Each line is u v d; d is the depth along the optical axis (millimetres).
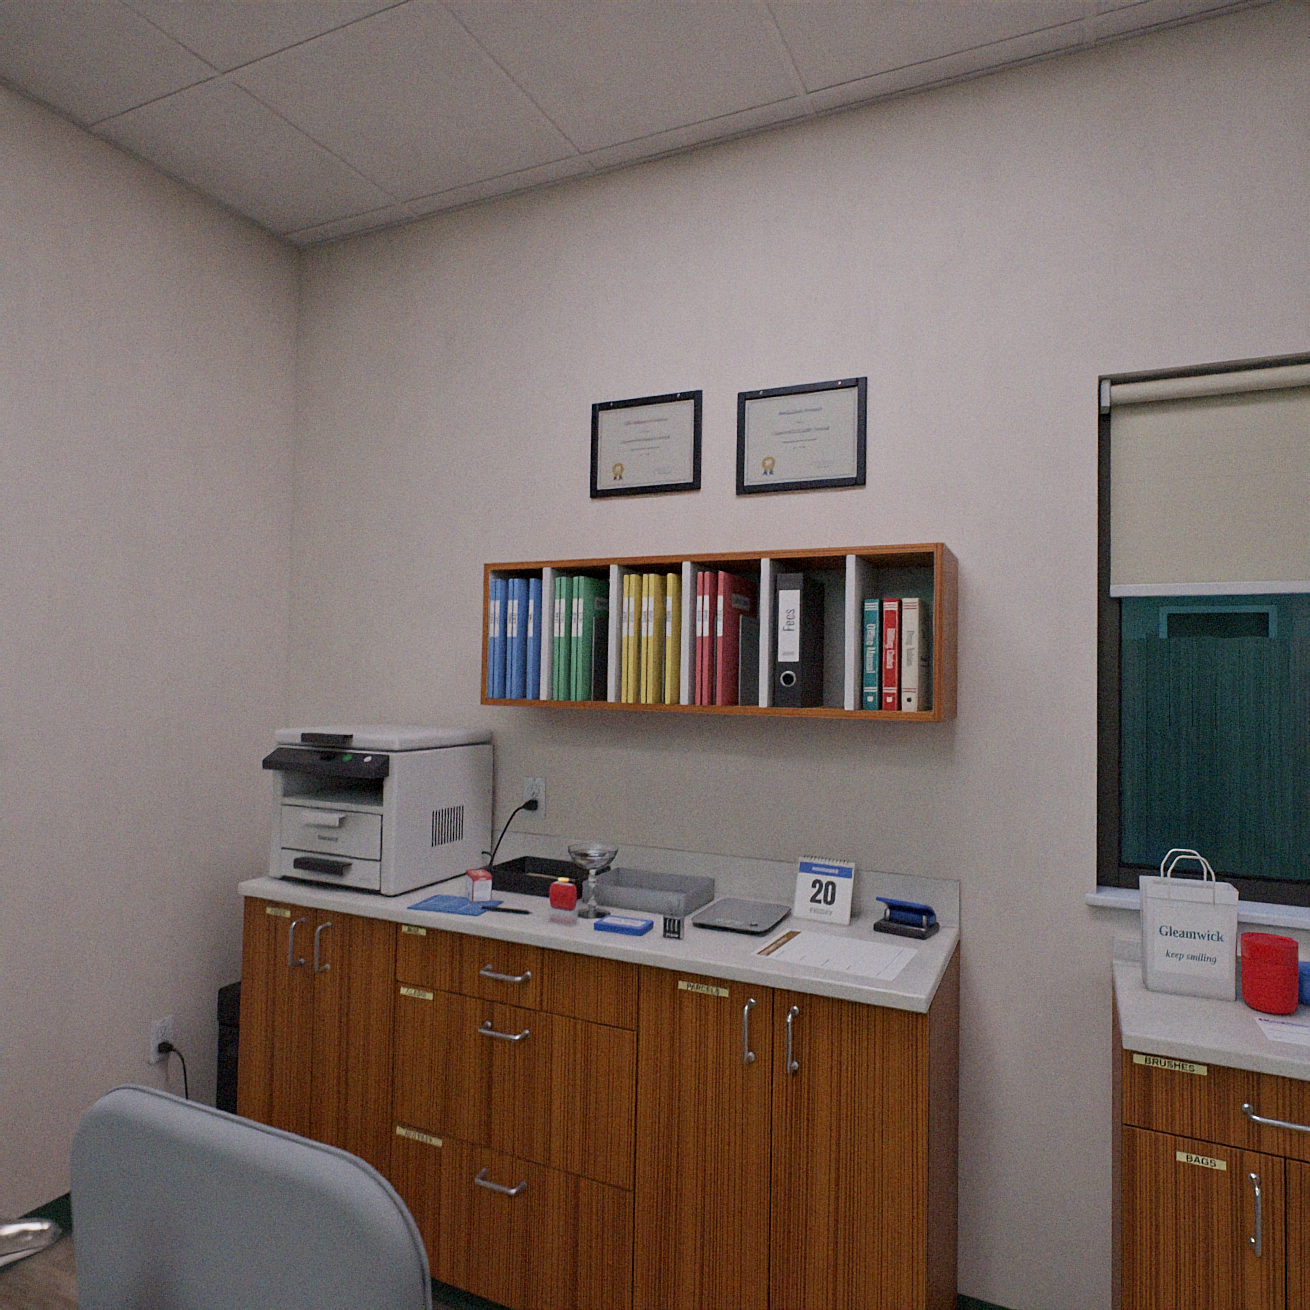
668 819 2281
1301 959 1703
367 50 1972
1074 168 1927
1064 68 1943
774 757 2166
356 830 2157
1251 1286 1391
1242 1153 1402
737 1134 1674
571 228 2472
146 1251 834
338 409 2822
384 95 2125
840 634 2102
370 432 2761
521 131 2256
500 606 2227
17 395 2139
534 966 1878
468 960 1951
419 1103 1993
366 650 2735
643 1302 1743
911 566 2022
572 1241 1815
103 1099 878
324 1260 734
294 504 2889
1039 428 1938
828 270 2153
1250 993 1568
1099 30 1870
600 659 2162
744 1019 1636
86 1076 2295
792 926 1936
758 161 2241
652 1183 1744
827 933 1888
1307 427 1786
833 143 2159
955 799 1984
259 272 2774
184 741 2545
